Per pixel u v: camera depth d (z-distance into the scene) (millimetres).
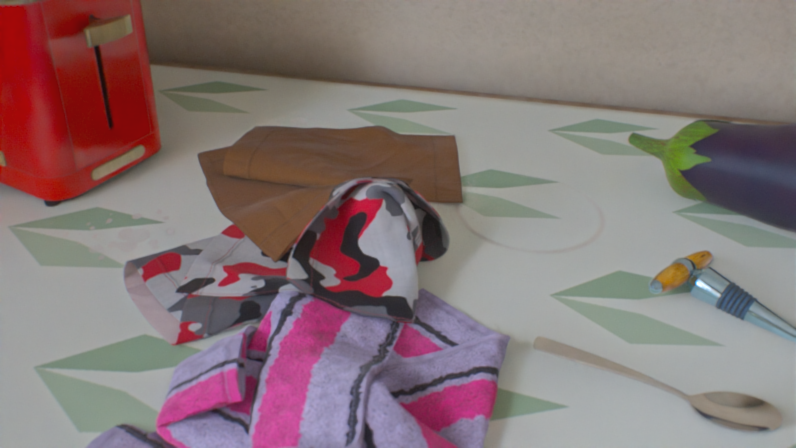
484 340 451
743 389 450
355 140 701
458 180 646
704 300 511
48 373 441
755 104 787
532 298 517
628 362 467
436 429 402
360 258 499
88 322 480
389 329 468
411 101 788
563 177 662
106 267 529
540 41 788
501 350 448
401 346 464
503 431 417
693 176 602
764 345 485
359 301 469
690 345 482
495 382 429
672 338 487
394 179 521
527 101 800
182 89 793
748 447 413
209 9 828
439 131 731
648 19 759
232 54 852
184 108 754
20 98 538
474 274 538
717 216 617
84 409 419
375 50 822
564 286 530
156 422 383
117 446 382
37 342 463
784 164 556
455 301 511
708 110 798
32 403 421
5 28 510
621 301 518
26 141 558
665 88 793
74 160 577
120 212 589
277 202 571
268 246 539
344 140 701
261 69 856
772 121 779
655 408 435
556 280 535
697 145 599
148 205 599
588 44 782
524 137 726
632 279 539
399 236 494
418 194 554
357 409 363
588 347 477
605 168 679
